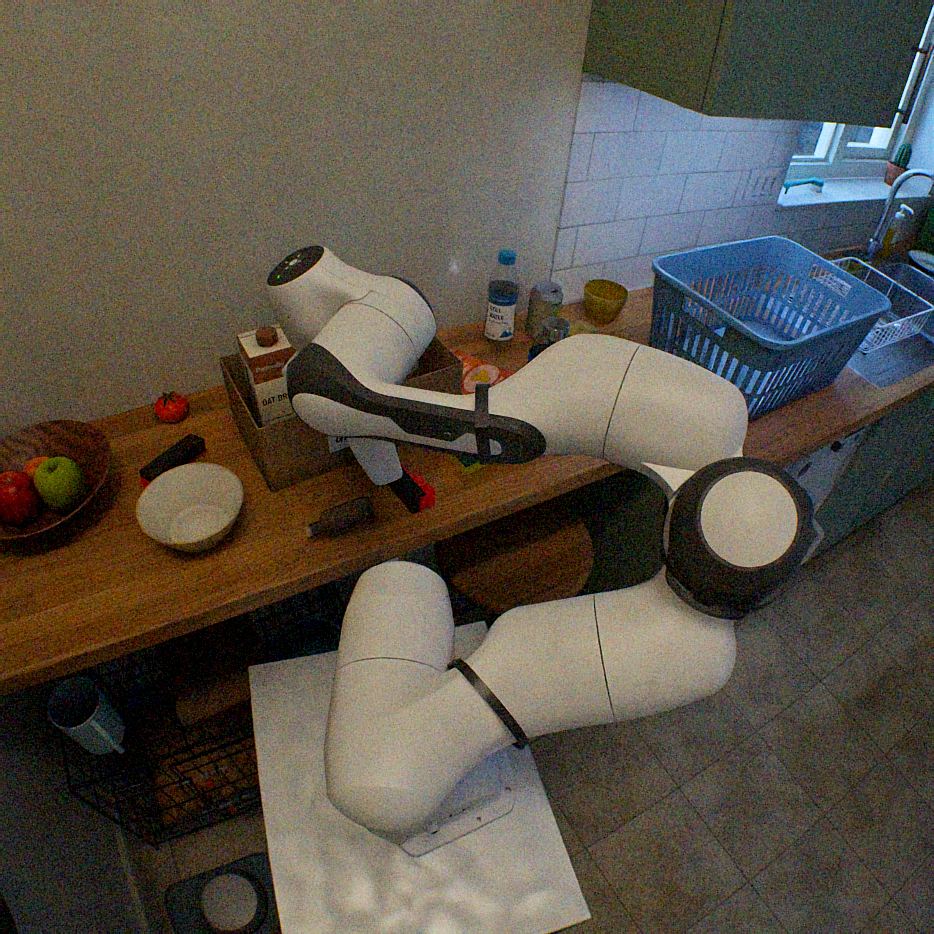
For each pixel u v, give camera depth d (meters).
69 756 1.123
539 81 1.015
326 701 0.862
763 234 1.602
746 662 1.762
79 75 0.673
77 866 0.903
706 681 0.449
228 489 0.865
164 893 1.182
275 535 0.865
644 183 1.279
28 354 0.877
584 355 0.520
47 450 0.895
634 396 0.498
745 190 1.439
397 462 0.740
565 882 0.700
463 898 0.680
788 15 0.783
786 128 1.371
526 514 1.264
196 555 0.827
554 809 1.431
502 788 0.782
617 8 0.907
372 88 0.892
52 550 0.805
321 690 0.873
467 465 0.964
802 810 1.427
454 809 0.707
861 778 1.486
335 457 0.950
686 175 1.321
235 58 0.766
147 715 1.472
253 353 0.847
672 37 0.838
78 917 0.802
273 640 1.692
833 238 1.795
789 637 1.831
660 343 1.286
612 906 1.259
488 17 0.895
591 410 0.511
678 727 1.605
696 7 0.779
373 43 0.844
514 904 0.678
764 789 1.474
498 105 1.012
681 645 0.448
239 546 0.845
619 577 1.446
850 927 1.187
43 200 0.751
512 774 0.796
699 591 0.422
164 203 0.851
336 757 0.462
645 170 1.256
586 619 0.478
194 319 0.999
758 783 1.487
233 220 0.924
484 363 1.183
